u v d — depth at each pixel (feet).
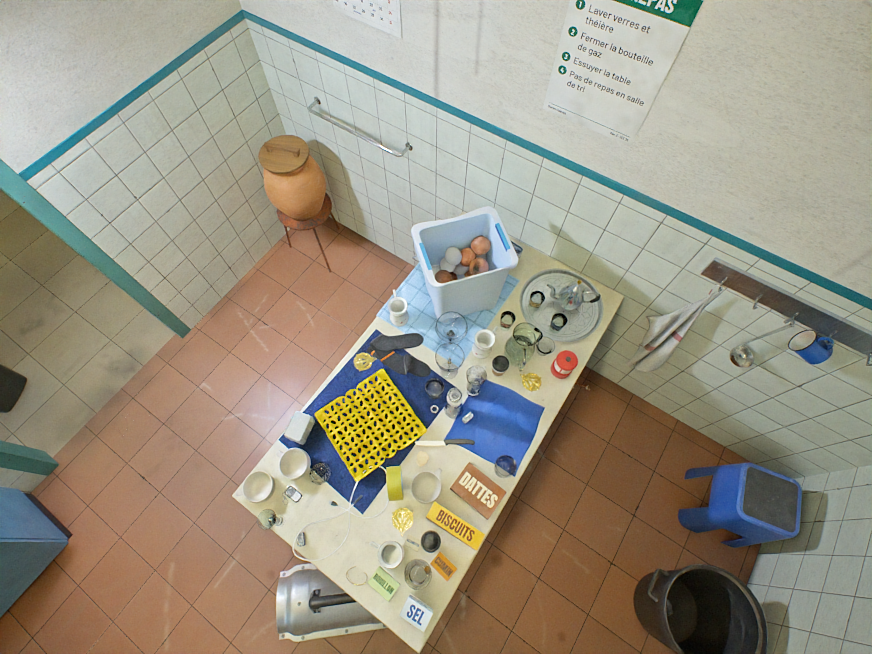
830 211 3.990
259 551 7.318
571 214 5.789
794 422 6.342
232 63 6.782
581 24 3.997
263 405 8.334
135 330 9.028
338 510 5.265
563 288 6.152
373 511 5.254
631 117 4.376
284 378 8.547
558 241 6.324
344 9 5.410
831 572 5.709
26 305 9.314
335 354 8.732
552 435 8.008
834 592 5.507
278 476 5.437
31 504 7.345
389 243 9.401
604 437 7.977
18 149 5.138
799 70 3.369
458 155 6.173
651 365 6.768
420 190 7.316
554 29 4.176
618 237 5.624
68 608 7.033
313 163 7.669
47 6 4.714
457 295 5.609
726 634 6.154
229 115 7.204
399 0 4.881
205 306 9.013
